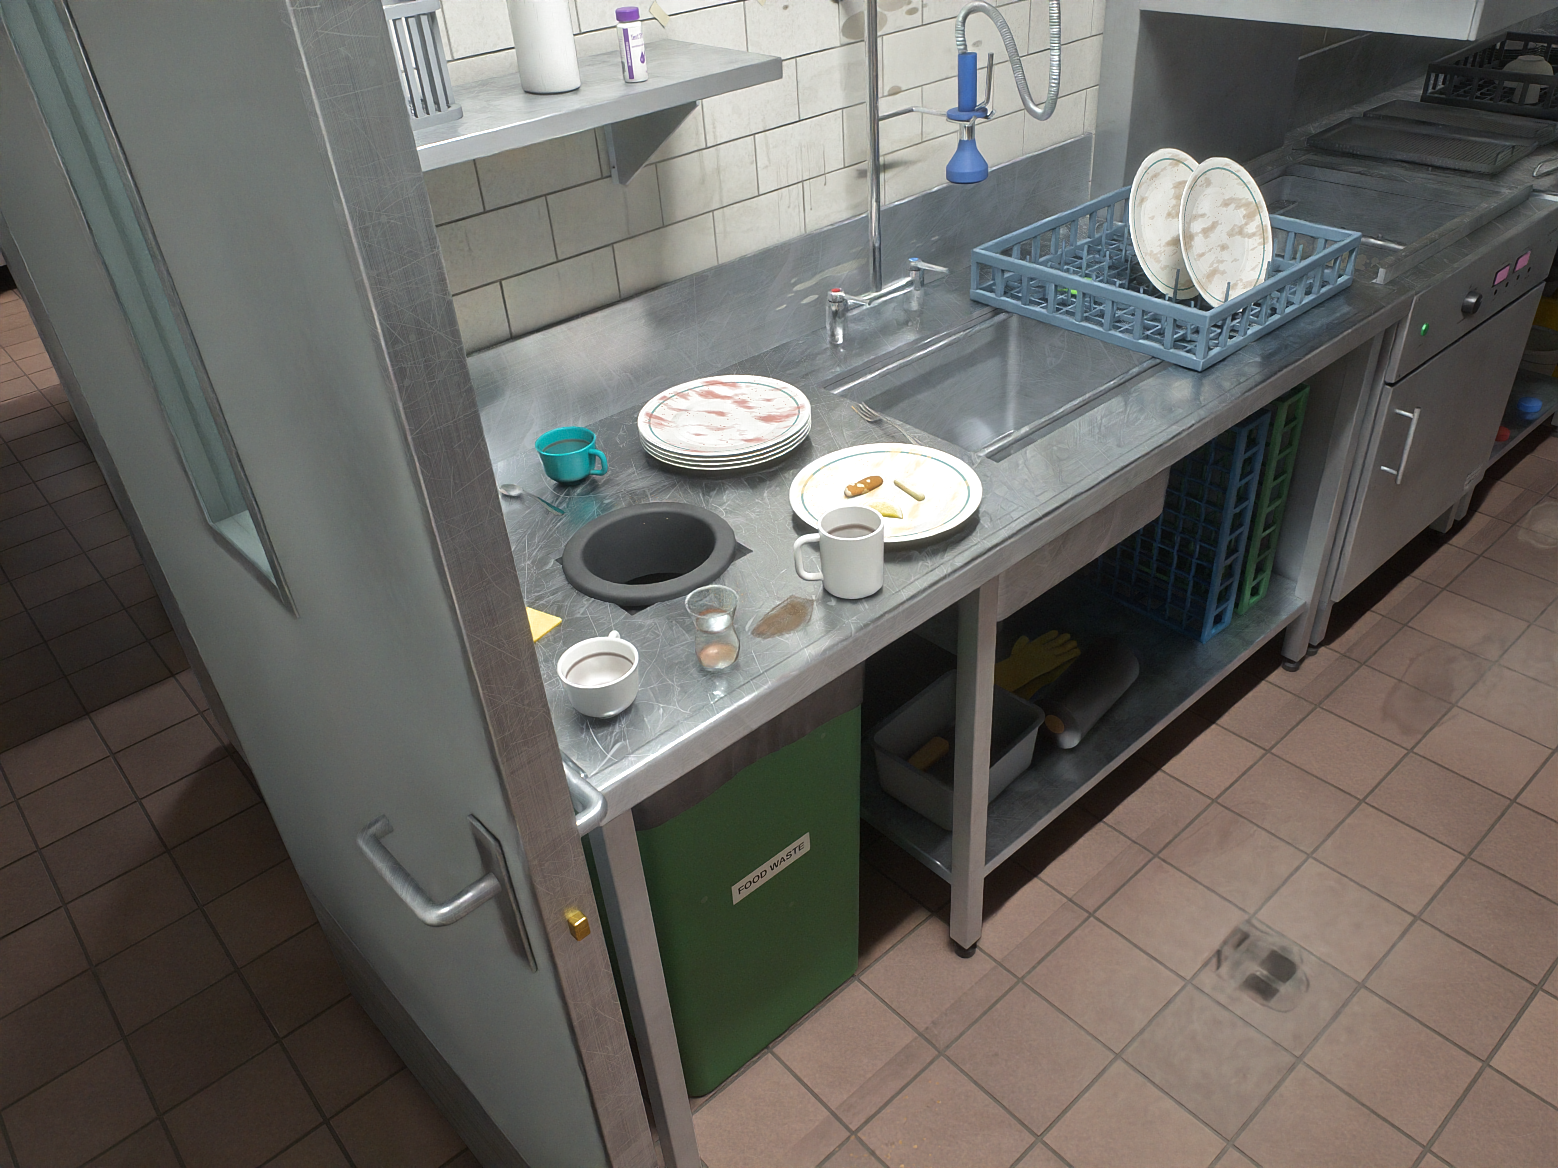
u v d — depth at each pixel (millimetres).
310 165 591
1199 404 1820
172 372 1091
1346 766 2367
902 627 1437
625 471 1763
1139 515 2082
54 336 1961
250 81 601
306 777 1414
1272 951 2019
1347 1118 1768
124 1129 1884
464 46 1535
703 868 1591
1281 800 2302
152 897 2286
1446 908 2069
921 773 1981
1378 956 1997
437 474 676
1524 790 2286
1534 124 2905
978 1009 1963
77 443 3986
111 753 2650
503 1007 1150
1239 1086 1822
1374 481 2365
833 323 2084
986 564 1509
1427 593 2817
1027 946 2060
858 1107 1834
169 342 1080
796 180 2003
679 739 1247
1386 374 2221
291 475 872
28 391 4382
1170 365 2031
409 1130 1851
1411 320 2152
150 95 728
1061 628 2475
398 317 622
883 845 2274
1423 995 1930
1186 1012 1933
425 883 1166
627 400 1933
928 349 2060
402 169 593
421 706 886
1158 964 2013
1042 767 2141
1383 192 2709
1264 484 2293
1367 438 2304
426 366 644
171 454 1164
